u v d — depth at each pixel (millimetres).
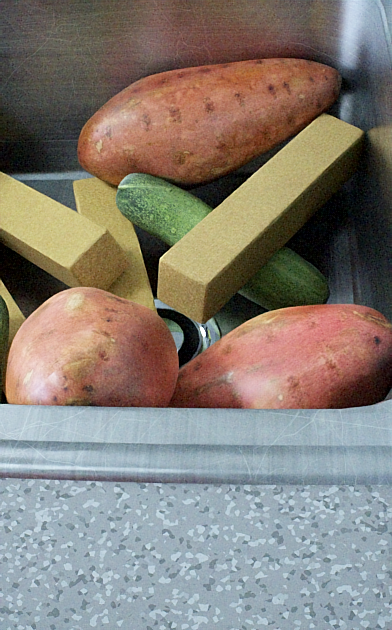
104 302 500
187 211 701
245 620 352
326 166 690
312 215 706
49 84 783
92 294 506
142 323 491
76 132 810
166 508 390
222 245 629
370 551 369
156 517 387
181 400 538
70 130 809
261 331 537
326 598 356
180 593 362
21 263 760
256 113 711
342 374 505
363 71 722
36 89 787
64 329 475
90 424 420
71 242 658
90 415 424
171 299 634
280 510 386
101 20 745
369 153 702
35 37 758
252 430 412
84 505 394
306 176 680
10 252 770
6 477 405
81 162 739
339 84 734
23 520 390
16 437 418
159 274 627
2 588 367
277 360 517
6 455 409
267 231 645
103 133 719
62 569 372
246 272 648
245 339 540
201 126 706
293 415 417
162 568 370
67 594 364
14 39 760
